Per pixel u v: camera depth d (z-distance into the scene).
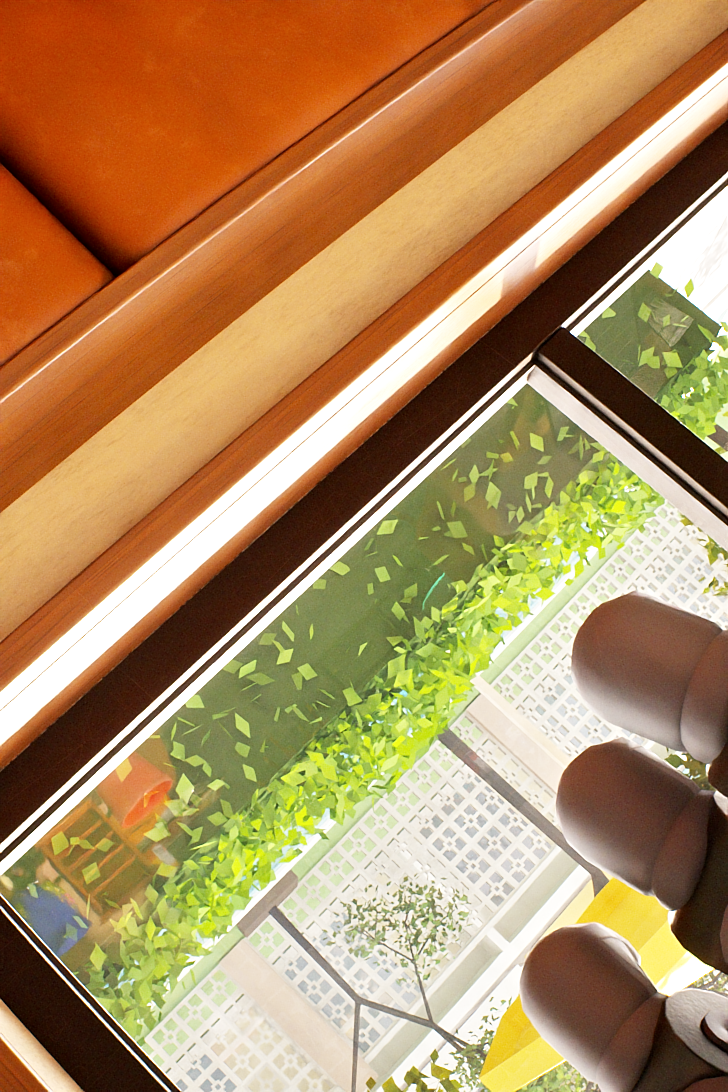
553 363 1.112
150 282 0.834
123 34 0.899
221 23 0.900
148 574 0.882
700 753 0.089
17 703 0.856
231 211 0.861
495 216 1.045
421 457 1.066
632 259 1.161
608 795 0.101
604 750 0.105
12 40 0.871
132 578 0.863
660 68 1.134
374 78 0.926
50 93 0.864
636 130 1.058
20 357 0.802
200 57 0.892
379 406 1.025
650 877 0.099
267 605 1.014
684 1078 0.091
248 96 0.887
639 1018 0.096
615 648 0.093
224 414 0.949
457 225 1.038
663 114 1.070
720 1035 0.093
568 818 0.104
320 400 0.925
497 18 0.958
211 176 0.867
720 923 0.093
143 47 0.897
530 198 1.018
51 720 0.936
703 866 0.096
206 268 0.879
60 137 0.857
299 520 1.026
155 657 0.970
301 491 1.022
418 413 1.075
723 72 1.115
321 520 1.027
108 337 0.841
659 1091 0.093
